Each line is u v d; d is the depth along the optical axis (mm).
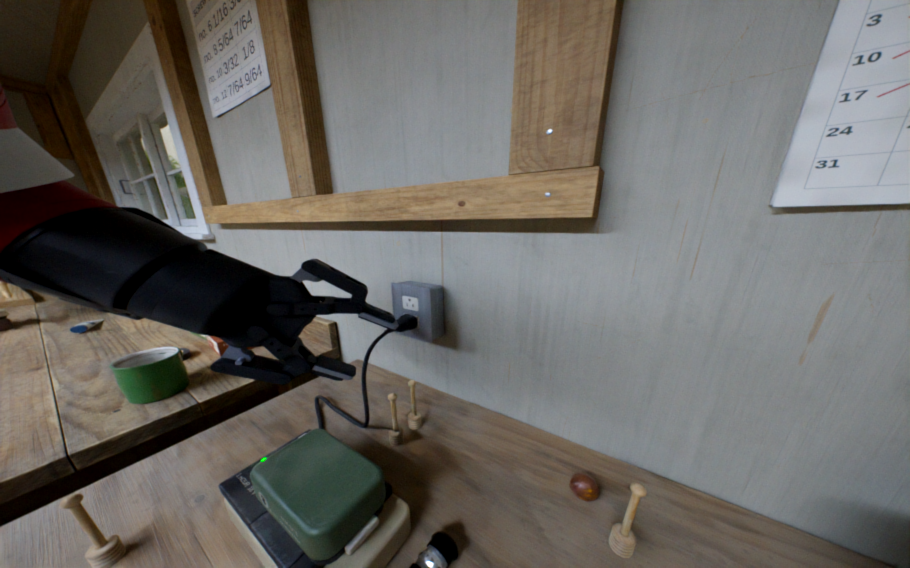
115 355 656
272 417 464
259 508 267
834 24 198
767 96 227
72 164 1859
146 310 179
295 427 441
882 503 254
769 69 223
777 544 277
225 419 625
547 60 271
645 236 297
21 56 1426
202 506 318
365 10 407
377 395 522
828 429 260
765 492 300
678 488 336
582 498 313
